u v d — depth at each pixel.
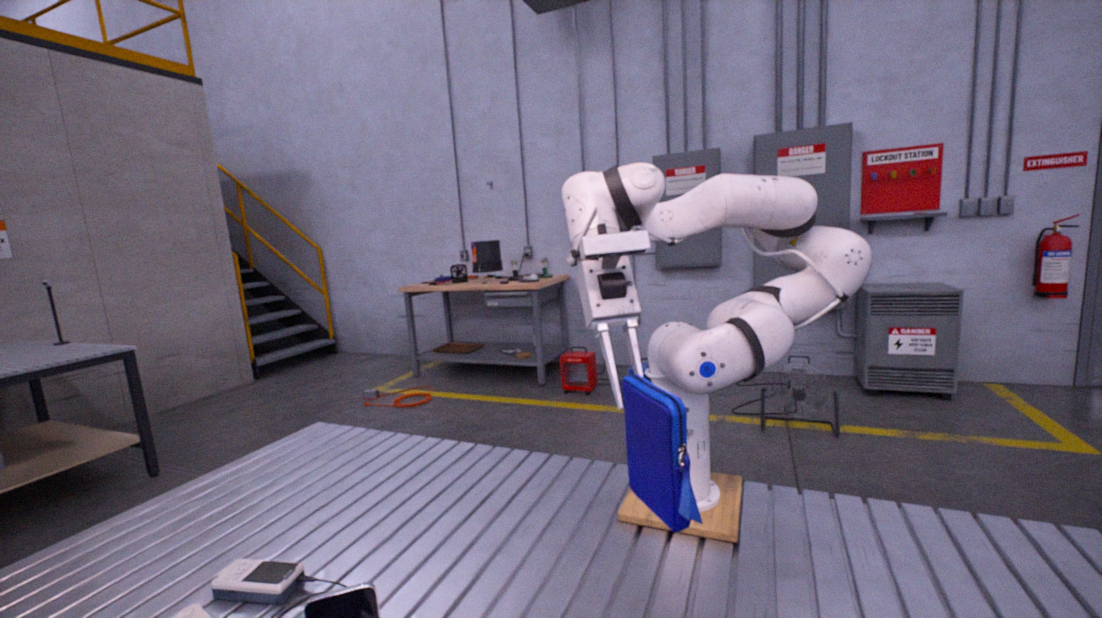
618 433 2.989
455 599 0.681
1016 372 3.309
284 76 5.455
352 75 5.081
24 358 2.618
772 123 3.631
